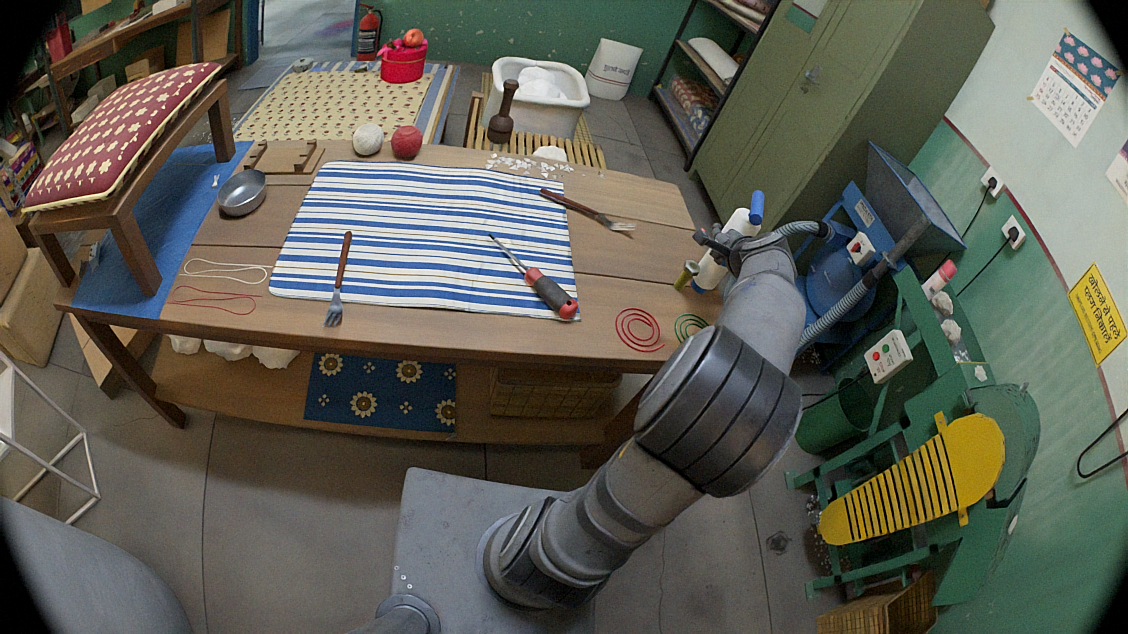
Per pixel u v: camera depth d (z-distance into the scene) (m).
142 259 0.407
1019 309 0.869
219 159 0.650
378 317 0.593
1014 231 0.836
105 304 0.400
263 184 0.653
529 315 0.671
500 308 0.662
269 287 0.556
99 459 0.657
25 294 0.442
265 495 0.939
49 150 0.984
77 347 0.771
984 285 1.048
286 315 0.544
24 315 0.440
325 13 2.945
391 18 2.228
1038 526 0.579
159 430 0.864
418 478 0.562
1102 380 0.424
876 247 1.268
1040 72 0.509
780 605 1.162
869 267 1.413
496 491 0.586
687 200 2.317
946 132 1.147
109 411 0.771
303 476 1.019
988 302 1.028
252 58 2.117
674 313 0.764
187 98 0.421
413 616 0.375
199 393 0.827
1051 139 0.577
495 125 1.346
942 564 0.996
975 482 0.653
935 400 0.912
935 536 0.786
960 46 0.816
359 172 0.745
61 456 0.521
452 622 0.457
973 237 1.092
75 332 0.788
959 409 0.815
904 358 1.006
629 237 0.845
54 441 0.524
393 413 0.997
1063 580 0.344
